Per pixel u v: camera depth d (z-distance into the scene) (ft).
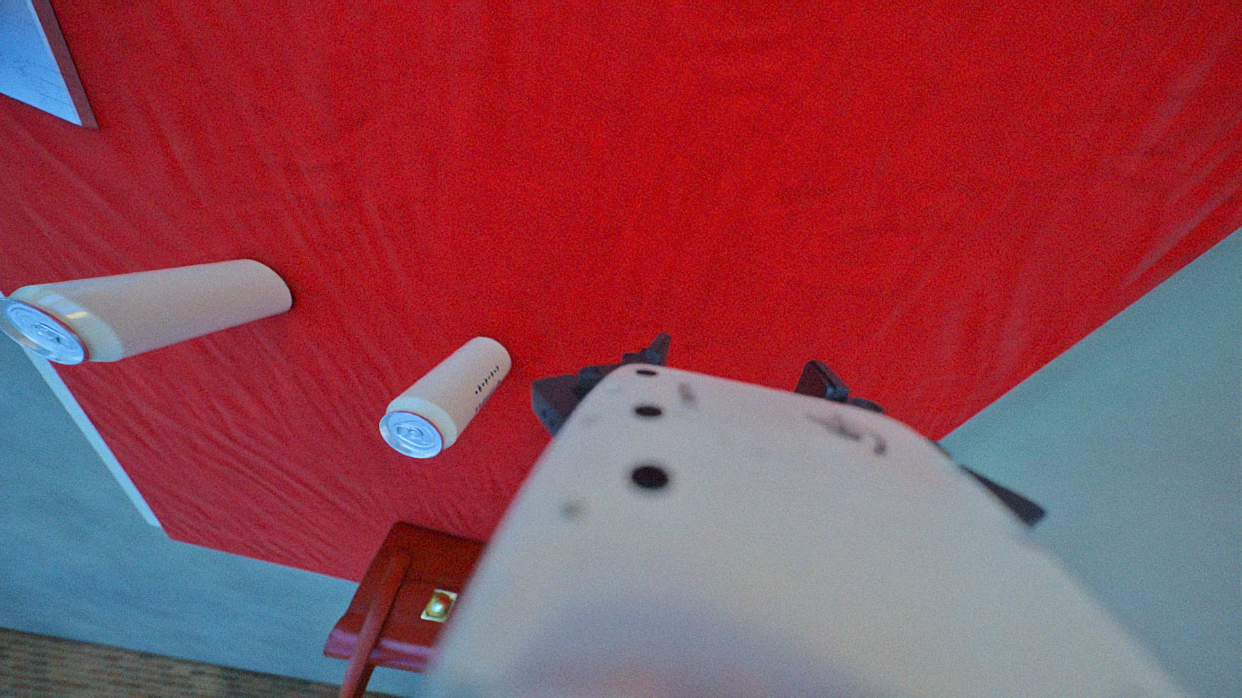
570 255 1.091
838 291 1.113
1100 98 0.814
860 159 0.907
